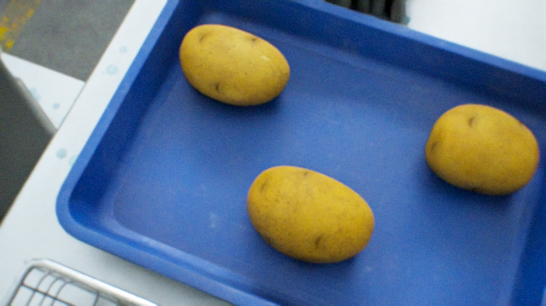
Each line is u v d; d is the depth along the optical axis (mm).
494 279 351
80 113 407
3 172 685
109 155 369
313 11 394
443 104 397
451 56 380
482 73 381
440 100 398
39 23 1525
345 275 353
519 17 432
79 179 348
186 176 380
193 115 397
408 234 362
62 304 356
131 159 384
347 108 397
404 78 405
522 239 358
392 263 356
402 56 396
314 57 413
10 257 368
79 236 332
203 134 391
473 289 349
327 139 388
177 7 396
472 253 357
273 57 371
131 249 329
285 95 402
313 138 389
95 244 331
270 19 416
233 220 368
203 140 390
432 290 349
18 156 703
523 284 341
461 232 362
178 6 397
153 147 388
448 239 361
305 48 416
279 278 353
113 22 1522
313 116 395
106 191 373
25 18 1531
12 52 1491
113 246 330
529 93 380
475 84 391
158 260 326
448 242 360
